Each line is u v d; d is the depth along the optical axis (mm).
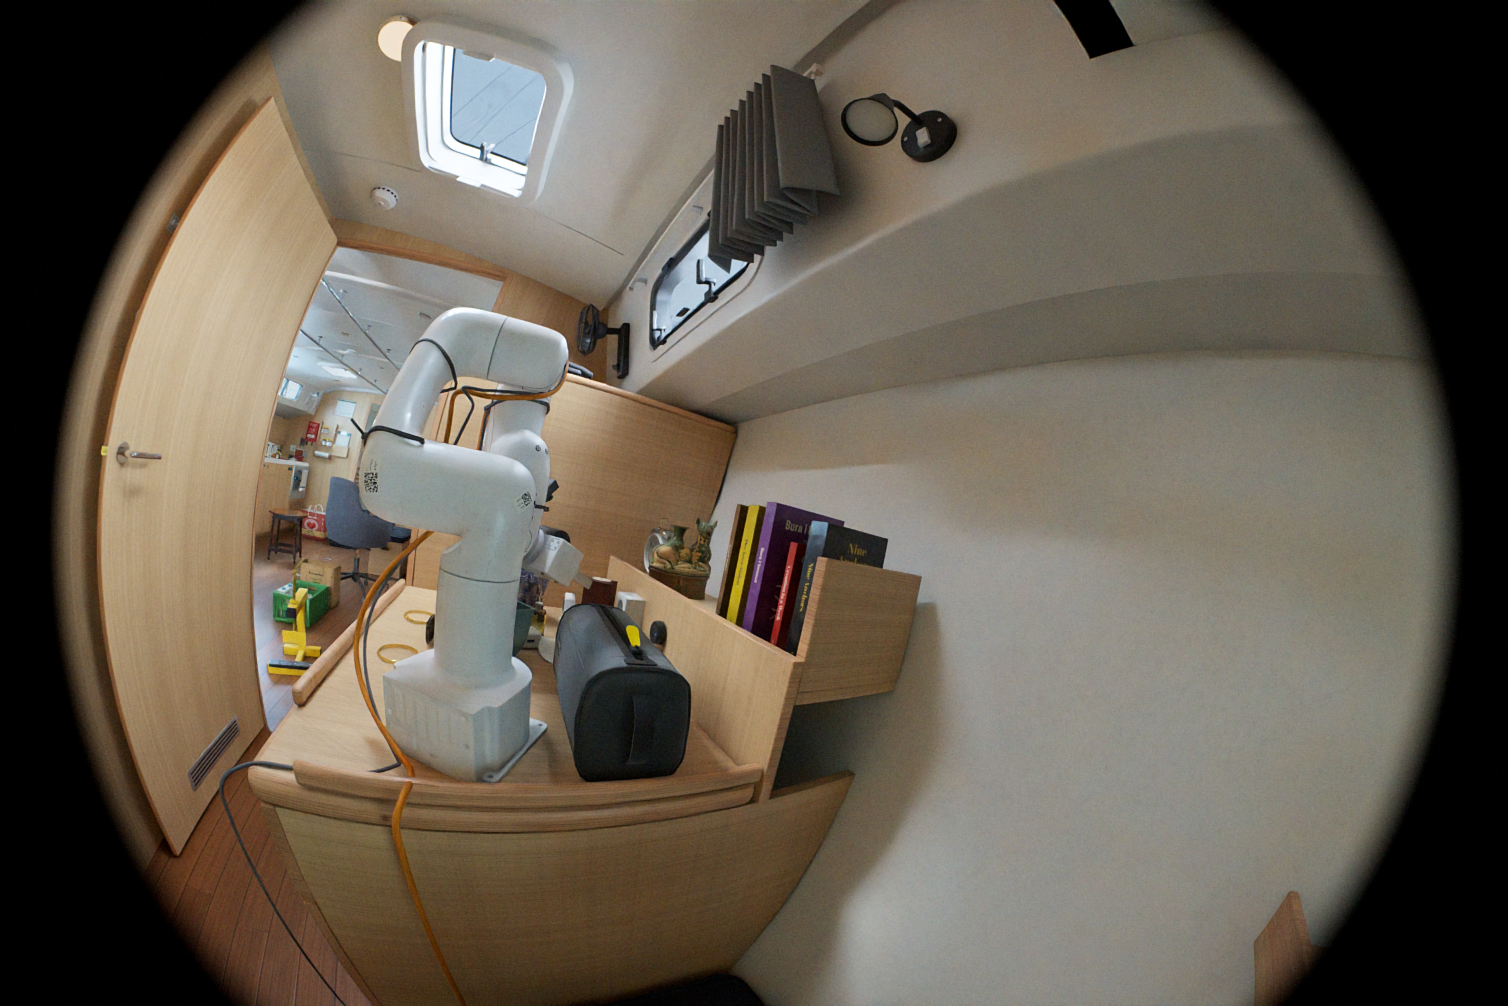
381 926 157
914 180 311
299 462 2967
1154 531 306
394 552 3018
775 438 973
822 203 429
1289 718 124
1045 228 254
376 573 2914
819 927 398
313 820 143
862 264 420
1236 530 225
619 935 304
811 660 399
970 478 527
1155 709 244
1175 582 271
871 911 366
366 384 3354
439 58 275
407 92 303
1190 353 272
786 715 390
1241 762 150
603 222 861
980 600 453
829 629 408
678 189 711
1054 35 112
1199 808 166
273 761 140
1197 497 267
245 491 631
